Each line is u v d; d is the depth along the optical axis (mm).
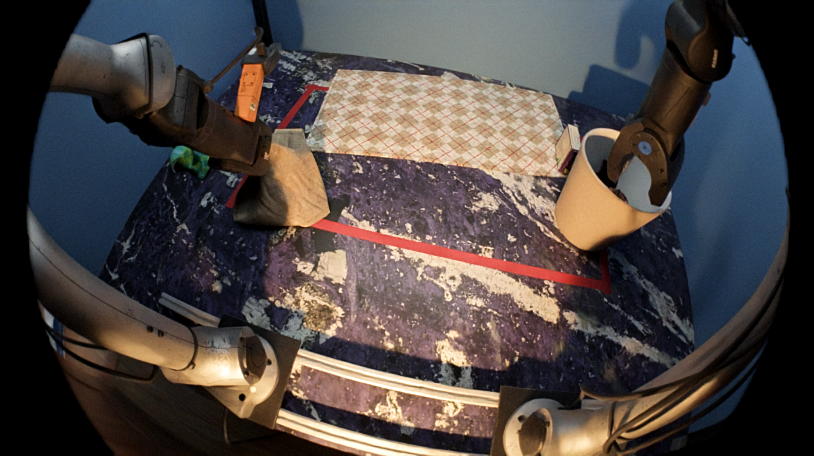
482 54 791
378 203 575
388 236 538
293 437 1003
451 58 823
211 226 522
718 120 451
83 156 356
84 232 384
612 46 655
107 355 1007
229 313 438
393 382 391
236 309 443
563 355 434
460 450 354
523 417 352
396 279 495
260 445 961
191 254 486
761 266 283
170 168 593
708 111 487
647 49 619
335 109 714
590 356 433
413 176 616
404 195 589
